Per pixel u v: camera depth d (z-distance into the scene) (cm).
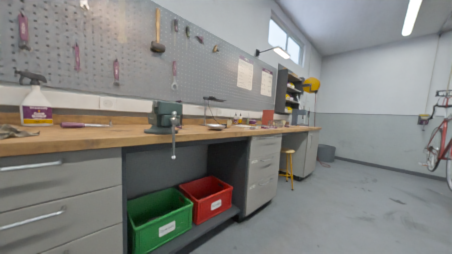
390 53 331.9
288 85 255.7
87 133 64.5
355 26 283.3
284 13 257.4
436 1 216.3
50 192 50.6
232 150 141.9
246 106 210.9
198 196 149.1
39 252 50.3
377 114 349.2
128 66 110.2
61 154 51.4
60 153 51.2
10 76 76.2
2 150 41.7
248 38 200.5
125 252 70.7
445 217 170.4
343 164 360.0
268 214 156.8
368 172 311.9
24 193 46.8
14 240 46.4
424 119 295.4
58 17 84.9
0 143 41.4
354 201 193.2
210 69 161.3
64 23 86.6
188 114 144.9
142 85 117.9
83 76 94.5
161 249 91.8
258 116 227.9
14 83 78.1
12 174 44.8
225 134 102.0
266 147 146.9
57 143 48.8
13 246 46.4
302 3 235.1
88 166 56.6
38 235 49.8
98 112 102.6
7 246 45.6
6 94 73.8
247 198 133.6
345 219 156.2
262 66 227.0
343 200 194.0
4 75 74.9
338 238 130.1
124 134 67.7
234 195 141.7
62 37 86.7
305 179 255.1
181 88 140.7
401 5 227.3
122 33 105.6
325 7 240.5
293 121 272.6
